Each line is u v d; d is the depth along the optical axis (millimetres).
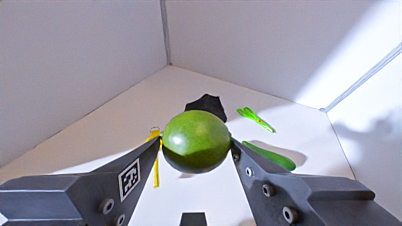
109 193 62
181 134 97
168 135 102
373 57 525
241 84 846
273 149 521
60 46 405
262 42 645
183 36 790
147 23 673
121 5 526
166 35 814
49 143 448
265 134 573
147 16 658
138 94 685
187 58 881
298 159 499
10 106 356
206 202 369
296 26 557
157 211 344
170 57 933
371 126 480
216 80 872
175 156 98
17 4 311
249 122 617
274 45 633
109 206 58
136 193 86
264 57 686
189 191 385
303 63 634
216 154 98
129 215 80
